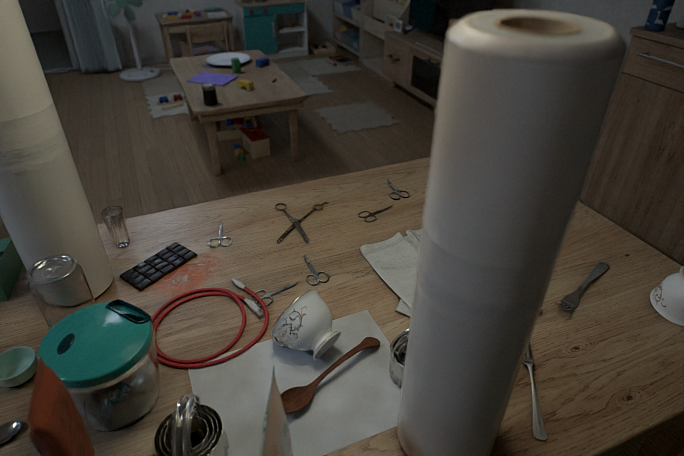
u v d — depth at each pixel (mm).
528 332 443
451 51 331
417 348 491
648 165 1945
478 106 322
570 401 663
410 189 1137
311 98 3637
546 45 291
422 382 502
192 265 903
